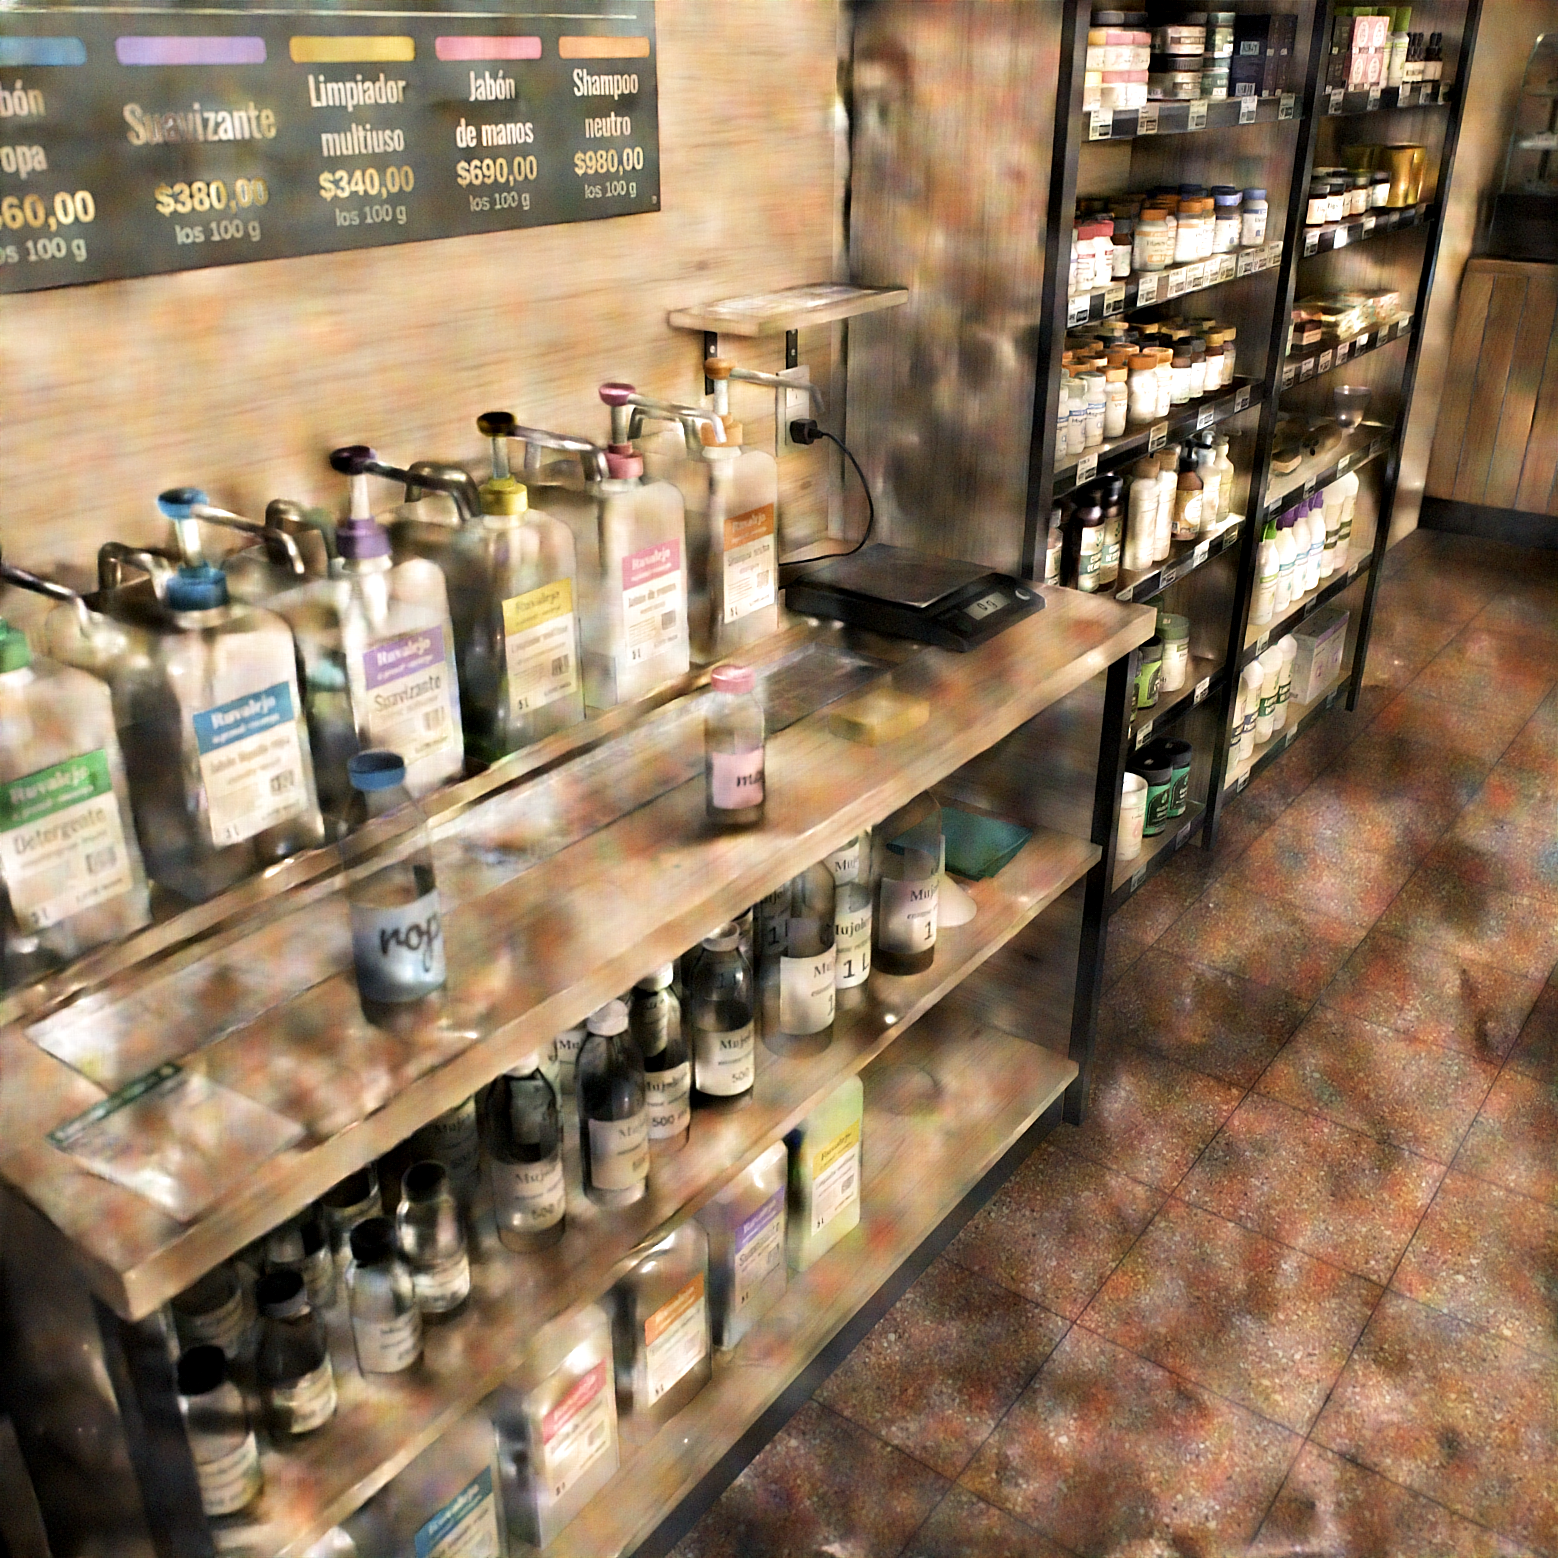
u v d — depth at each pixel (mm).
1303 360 3005
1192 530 2802
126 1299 961
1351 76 2839
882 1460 1858
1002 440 2185
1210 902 3055
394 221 1550
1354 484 3550
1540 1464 1853
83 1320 1038
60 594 1071
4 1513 1137
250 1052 1160
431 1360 1354
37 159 1253
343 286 1534
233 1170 1035
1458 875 3153
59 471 1347
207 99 1357
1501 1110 2463
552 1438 1567
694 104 1871
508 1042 1197
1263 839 3294
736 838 1470
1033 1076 2347
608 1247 1481
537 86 1654
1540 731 3806
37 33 1228
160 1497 1054
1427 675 4139
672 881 1395
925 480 2285
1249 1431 1897
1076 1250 2179
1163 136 2800
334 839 1421
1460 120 3336
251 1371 1343
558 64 1669
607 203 1782
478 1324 1392
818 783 1578
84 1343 1053
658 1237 1510
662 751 1677
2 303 1271
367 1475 1246
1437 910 3027
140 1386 1014
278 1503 1222
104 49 1274
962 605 1959
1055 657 1898
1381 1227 2221
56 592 1073
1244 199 2681
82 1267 986
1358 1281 2125
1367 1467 1849
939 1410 1926
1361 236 3057
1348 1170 2333
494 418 1507
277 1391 1239
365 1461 1258
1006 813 2303
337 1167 1081
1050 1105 2381
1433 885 3116
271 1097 1111
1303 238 2798
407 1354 1318
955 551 2297
